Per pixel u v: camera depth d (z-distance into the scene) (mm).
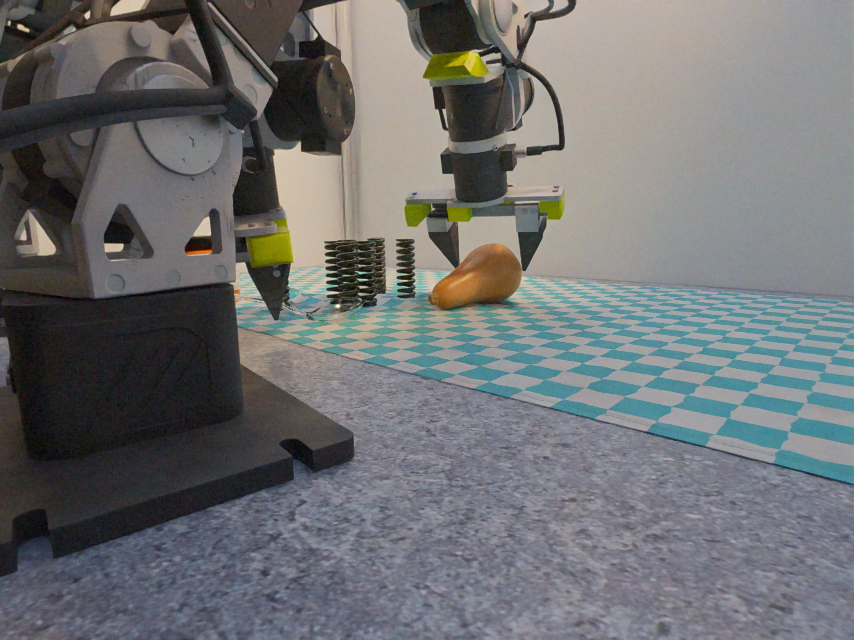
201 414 213
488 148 481
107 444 193
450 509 168
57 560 145
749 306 542
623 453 206
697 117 686
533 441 219
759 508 166
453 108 470
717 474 188
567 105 805
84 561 144
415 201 545
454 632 117
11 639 117
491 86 455
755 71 636
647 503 170
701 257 708
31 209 222
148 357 199
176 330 203
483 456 205
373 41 1067
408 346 387
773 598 127
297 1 253
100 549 149
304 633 118
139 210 189
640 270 767
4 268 214
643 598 127
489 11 413
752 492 176
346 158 1137
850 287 605
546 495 175
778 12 612
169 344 202
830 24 582
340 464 200
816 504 168
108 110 153
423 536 153
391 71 1046
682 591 129
